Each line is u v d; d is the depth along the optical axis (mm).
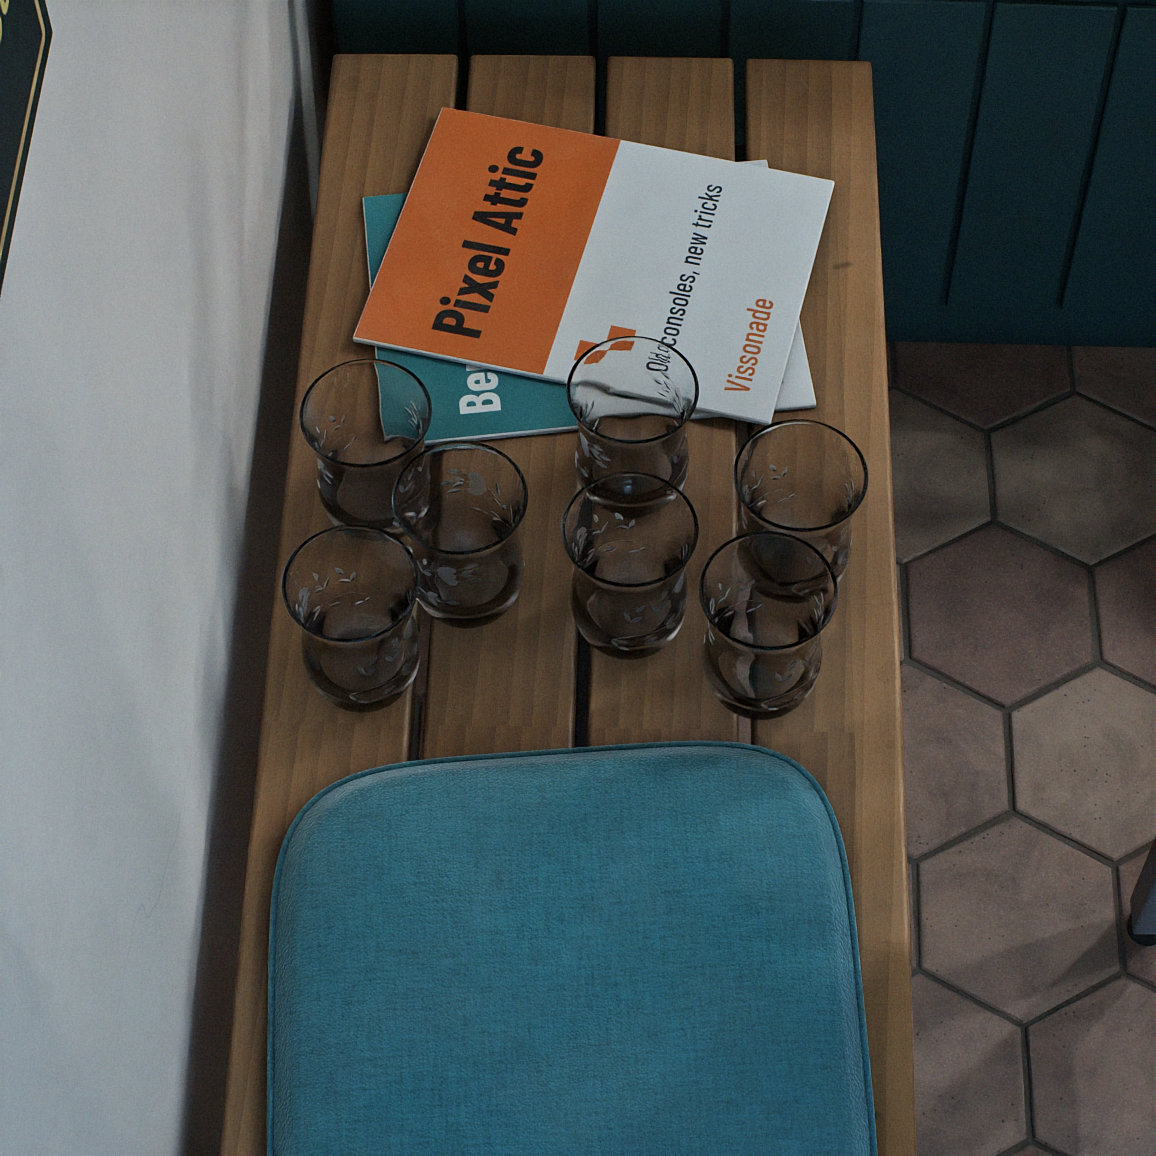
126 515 1299
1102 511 2198
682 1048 1429
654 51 1978
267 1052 1452
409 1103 1411
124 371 1286
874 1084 1450
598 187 1778
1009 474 2218
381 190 1792
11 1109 1066
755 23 1949
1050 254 2170
